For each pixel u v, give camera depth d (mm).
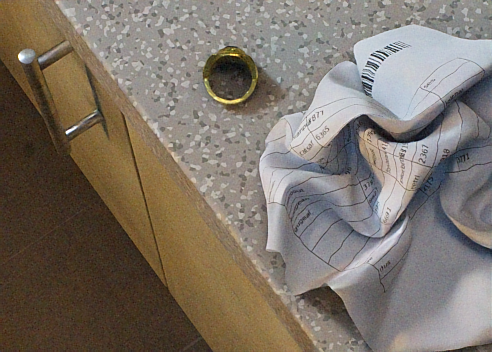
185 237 925
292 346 792
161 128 520
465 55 484
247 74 529
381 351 480
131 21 540
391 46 513
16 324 1419
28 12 944
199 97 525
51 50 802
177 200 849
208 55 533
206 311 1091
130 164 950
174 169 530
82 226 1463
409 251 497
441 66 481
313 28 537
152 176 885
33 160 1496
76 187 1482
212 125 520
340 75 516
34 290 1434
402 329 482
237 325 965
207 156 515
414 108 472
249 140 518
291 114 513
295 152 486
